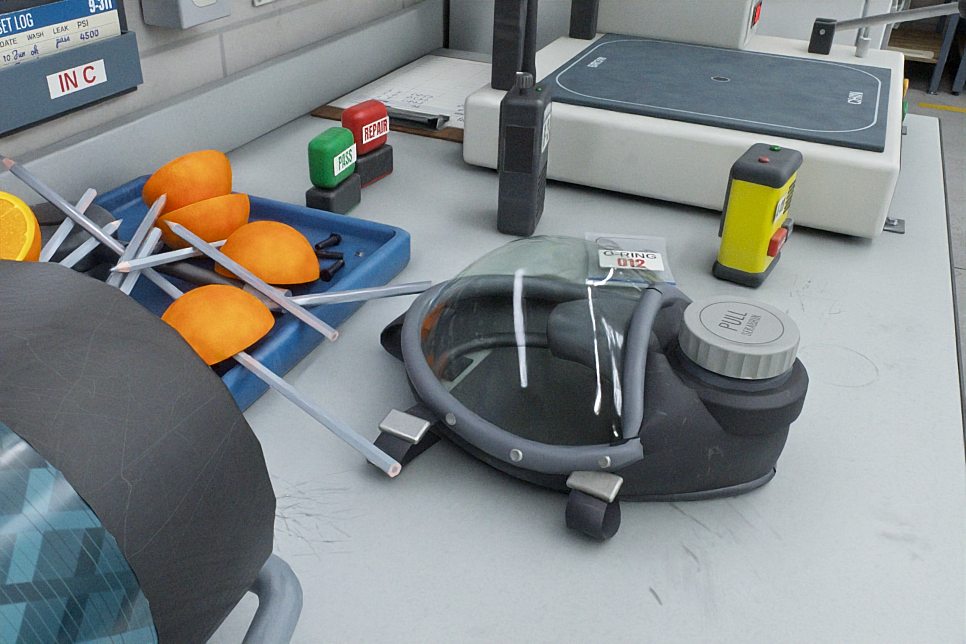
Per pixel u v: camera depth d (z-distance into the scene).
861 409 0.569
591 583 0.435
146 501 0.237
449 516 0.471
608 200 0.851
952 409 0.572
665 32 1.074
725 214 0.704
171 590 0.243
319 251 0.694
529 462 0.463
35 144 0.727
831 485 0.504
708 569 0.445
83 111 0.765
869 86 0.919
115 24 0.752
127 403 0.243
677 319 0.508
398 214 0.806
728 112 0.824
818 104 0.856
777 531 0.470
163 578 0.239
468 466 0.507
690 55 1.006
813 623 0.418
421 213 0.810
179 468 0.248
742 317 0.478
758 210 0.675
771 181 0.658
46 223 0.619
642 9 1.073
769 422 0.459
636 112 0.826
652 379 0.464
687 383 0.466
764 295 0.697
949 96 4.481
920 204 0.870
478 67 1.232
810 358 0.619
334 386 0.570
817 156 0.757
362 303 0.654
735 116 0.814
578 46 1.049
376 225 0.714
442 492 0.487
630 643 0.404
